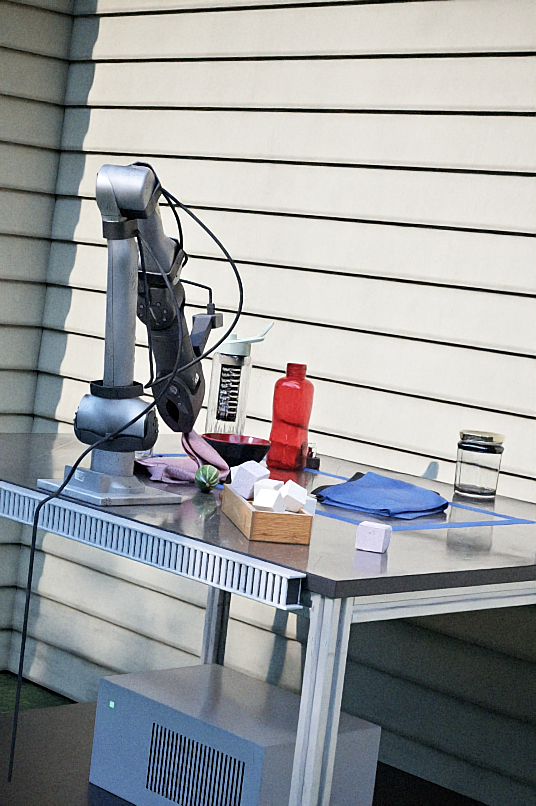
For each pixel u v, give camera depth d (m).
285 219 3.635
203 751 2.616
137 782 2.733
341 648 2.043
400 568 2.137
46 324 4.261
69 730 3.110
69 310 4.199
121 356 2.410
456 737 3.237
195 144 3.849
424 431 3.317
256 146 3.696
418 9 3.361
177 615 3.868
